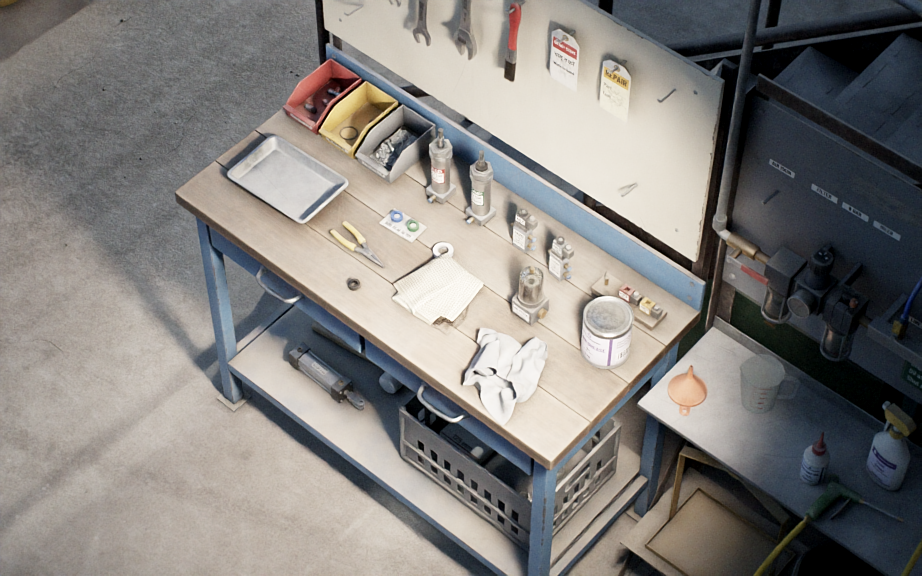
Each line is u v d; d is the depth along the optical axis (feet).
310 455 16.790
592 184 14.097
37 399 17.176
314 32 20.324
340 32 15.256
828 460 13.118
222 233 14.866
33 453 16.794
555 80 13.635
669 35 20.310
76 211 18.653
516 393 13.529
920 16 11.163
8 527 16.296
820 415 13.675
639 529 15.284
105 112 19.538
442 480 15.716
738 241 12.736
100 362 17.450
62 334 17.660
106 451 16.810
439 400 14.224
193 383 17.298
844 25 11.648
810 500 13.204
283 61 20.033
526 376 13.772
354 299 14.318
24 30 20.333
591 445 15.883
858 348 13.157
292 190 15.030
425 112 15.210
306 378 16.524
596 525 15.580
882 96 14.326
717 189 13.310
